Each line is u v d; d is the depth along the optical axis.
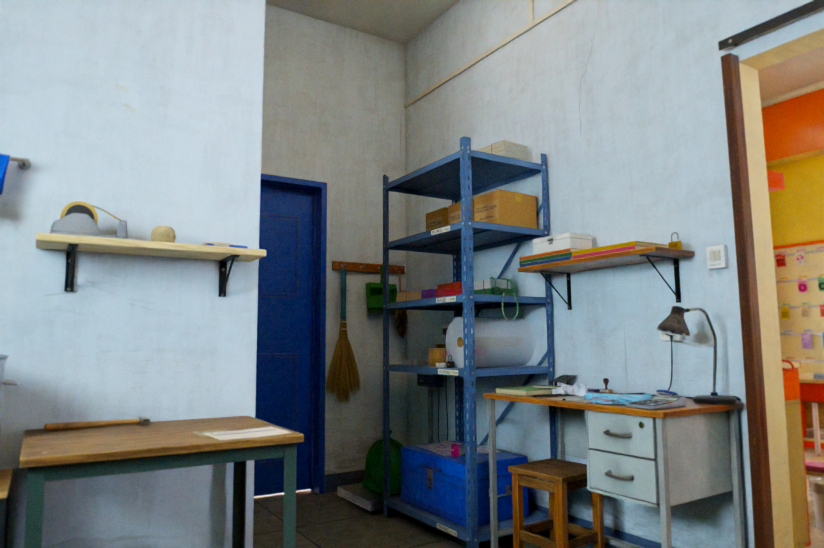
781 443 2.259
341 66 4.351
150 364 1.812
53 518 1.636
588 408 2.279
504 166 3.263
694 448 2.146
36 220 1.691
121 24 1.868
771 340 2.295
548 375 3.091
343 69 4.357
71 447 1.333
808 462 3.444
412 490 3.274
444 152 4.128
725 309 2.374
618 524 2.743
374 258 4.329
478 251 3.746
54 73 1.753
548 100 3.293
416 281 4.339
